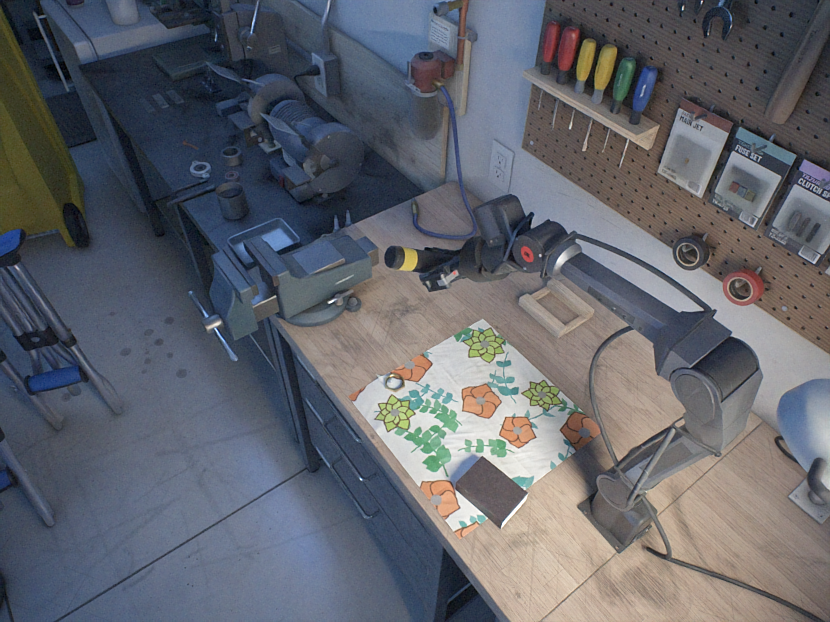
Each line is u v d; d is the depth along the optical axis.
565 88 1.087
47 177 2.472
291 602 1.736
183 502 1.929
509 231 0.847
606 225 1.245
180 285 2.577
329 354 1.210
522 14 1.183
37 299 1.679
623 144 1.091
